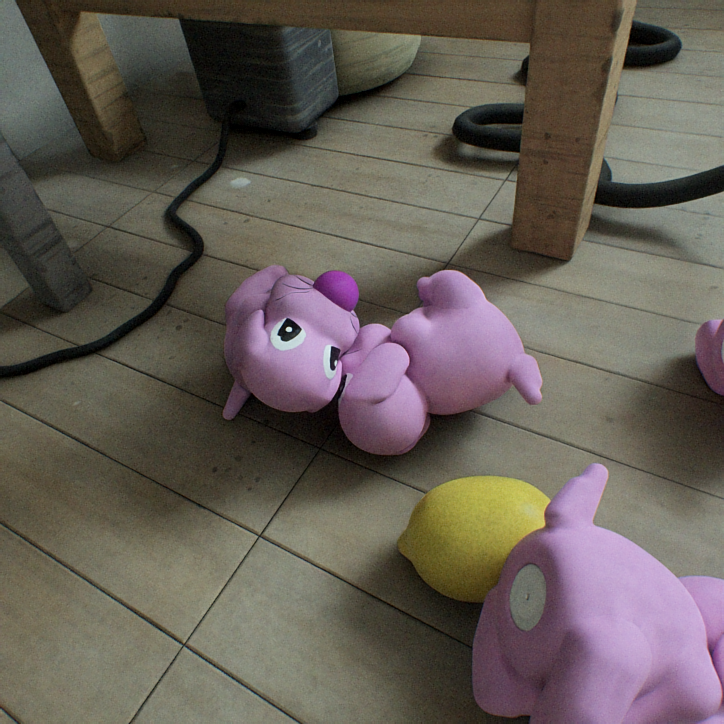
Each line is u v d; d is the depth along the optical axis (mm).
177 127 645
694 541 271
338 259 449
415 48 629
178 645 269
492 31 338
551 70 329
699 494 286
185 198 533
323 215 492
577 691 167
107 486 333
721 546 267
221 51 537
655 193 408
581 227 403
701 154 483
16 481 344
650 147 500
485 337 291
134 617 280
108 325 430
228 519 310
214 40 533
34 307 456
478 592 237
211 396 369
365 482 314
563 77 329
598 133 346
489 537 232
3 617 288
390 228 467
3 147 367
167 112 676
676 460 300
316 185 527
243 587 283
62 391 389
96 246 503
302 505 309
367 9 367
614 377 340
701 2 698
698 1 701
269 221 496
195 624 274
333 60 573
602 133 358
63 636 278
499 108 536
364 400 286
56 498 332
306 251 461
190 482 328
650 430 313
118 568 298
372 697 244
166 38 754
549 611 186
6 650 277
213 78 565
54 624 282
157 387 381
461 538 235
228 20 424
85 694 259
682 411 319
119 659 268
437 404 302
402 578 276
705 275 387
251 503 314
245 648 264
